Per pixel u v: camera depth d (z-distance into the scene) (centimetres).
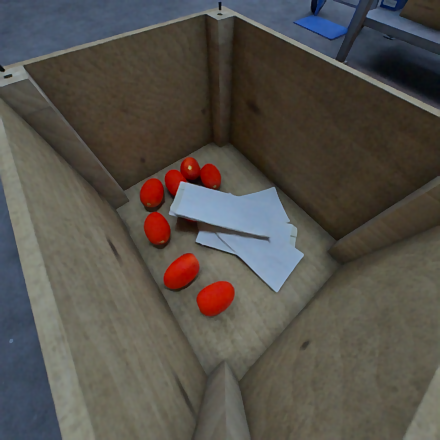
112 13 145.4
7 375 41.7
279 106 31.7
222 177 45.4
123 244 29.1
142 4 155.7
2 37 123.2
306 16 146.7
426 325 11.0
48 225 13.5
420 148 20.0
